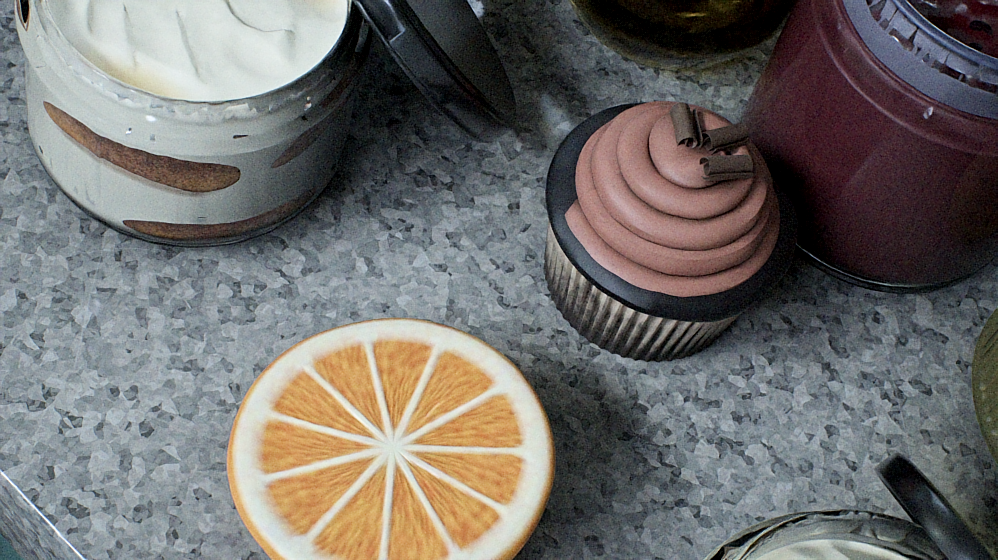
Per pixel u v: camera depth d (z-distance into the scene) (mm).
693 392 471
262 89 421
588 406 463
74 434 431
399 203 485
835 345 487
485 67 477
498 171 497
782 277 496
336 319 462
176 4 430
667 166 433
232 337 453
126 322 450
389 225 480
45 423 431
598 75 522
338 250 473
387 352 420
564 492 448
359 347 421
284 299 462
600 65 524
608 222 439
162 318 452
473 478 402
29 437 429
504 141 502
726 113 523
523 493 401
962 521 380
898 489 395
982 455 478
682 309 440
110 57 421
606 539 444
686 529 449
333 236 475
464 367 419
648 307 439
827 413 476
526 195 494
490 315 472
